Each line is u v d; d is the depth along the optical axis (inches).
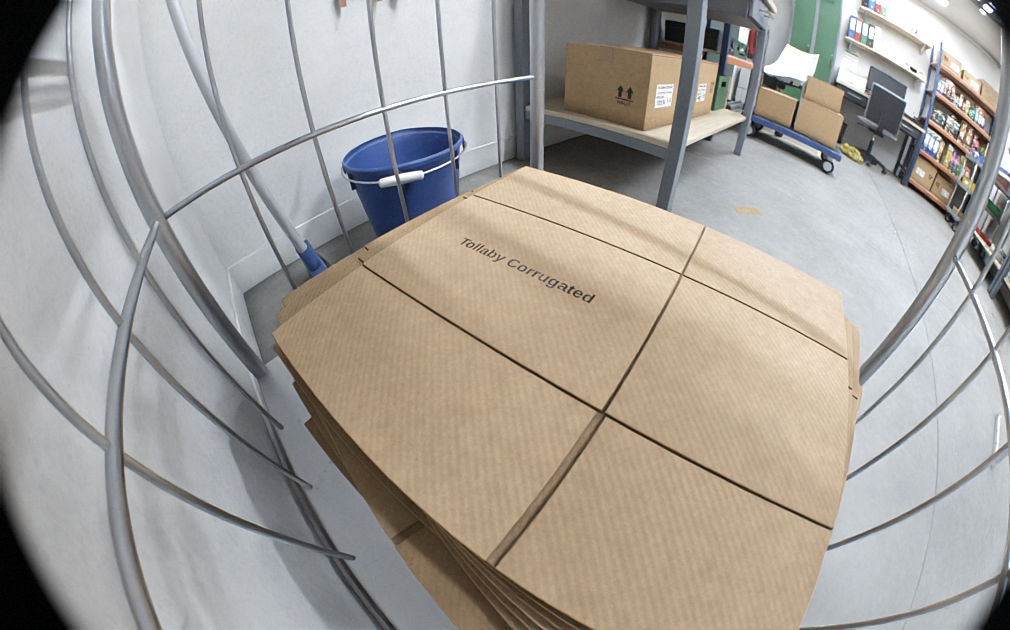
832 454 6.24
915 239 41.42
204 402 9.61
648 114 33.44
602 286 10.92
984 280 33.66
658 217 14.09
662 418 7.63
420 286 11.04
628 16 48.26
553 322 9.87
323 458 11.91
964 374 17.39
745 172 50.51
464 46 33.28
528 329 9.69
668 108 35.77
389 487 7.96
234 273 27.37
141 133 9.91
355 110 29.23
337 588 9.26
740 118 48.87
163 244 8.07
